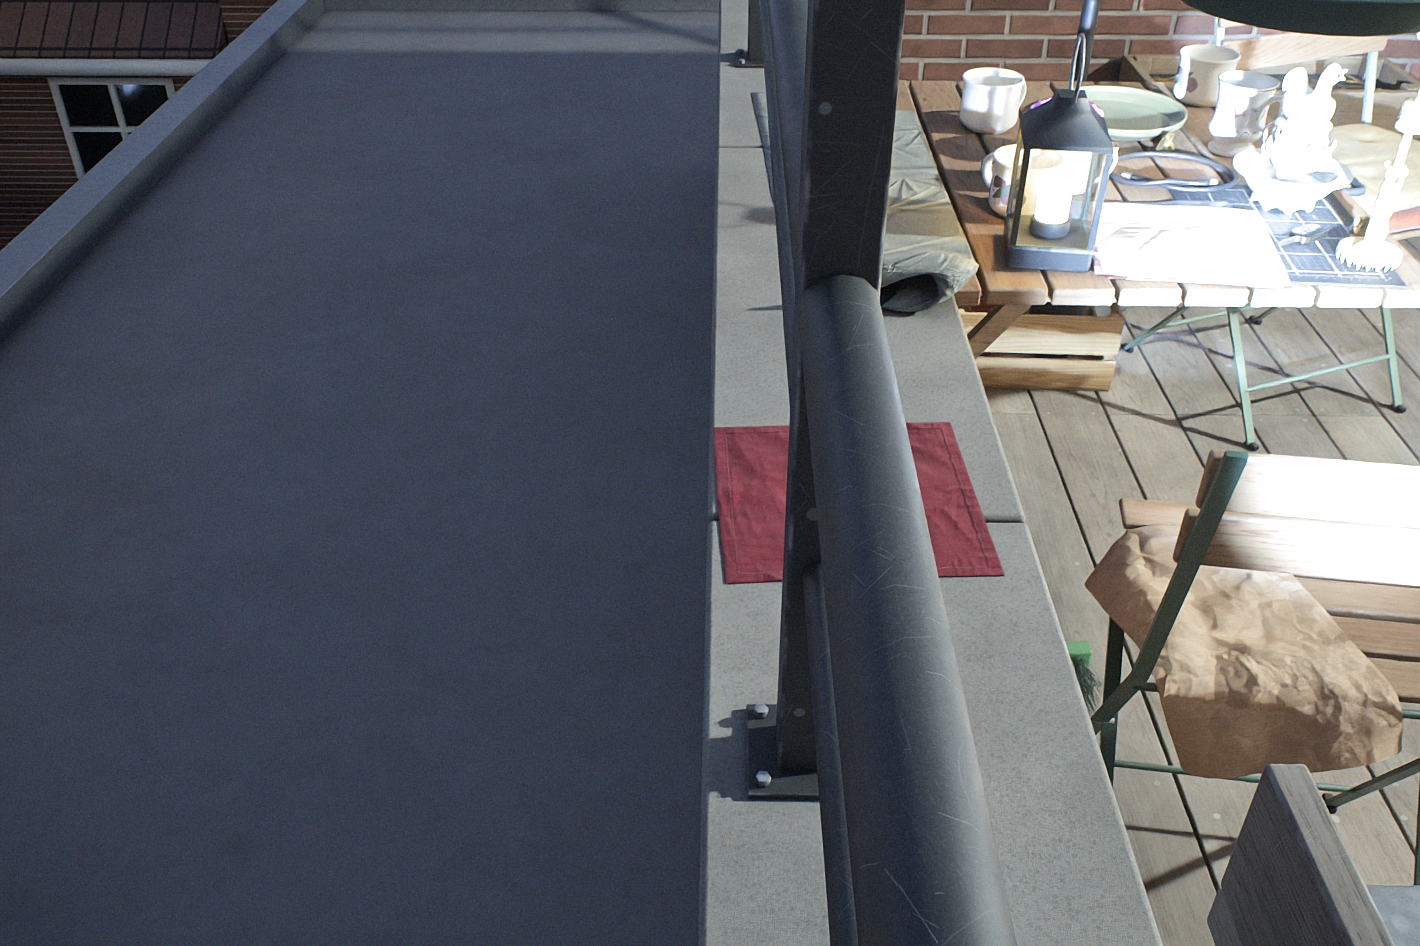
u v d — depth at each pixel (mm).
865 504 451
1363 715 1309
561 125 4064
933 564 436
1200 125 1924
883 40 540
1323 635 1380
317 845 1723
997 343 2643
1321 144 1594
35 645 2053
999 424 2591
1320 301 1473
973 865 324
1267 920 568
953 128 1912
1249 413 2507
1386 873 1678
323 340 2894
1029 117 1475
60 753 1861
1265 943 570
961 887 317
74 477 2445
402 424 2600
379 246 3312
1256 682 1325
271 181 3681
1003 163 1589
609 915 1630
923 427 1150
